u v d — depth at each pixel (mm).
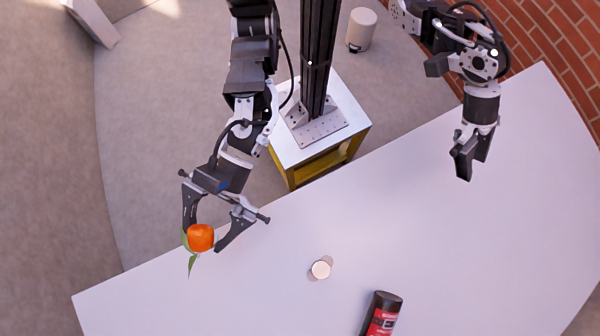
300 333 448
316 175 1217
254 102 396
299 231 510
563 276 471
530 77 662
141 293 457
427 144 573
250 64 371
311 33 488
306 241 505
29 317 486
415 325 452
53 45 1066
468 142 317
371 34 1441
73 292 735
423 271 487
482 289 472
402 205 529
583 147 591
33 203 707
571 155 580
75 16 1321
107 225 1173
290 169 876
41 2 960
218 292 468
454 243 505
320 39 509
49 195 816
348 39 1523
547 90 651
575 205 531
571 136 601
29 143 769
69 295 707
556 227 513
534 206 531
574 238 502
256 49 385
